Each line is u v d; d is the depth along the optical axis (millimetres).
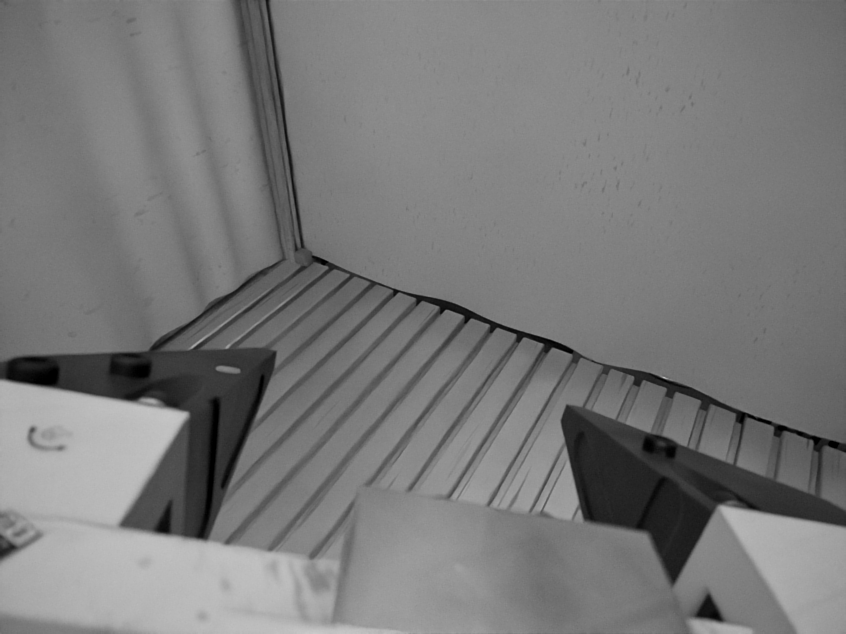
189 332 731
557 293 680
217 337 724
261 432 608
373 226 761
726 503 88
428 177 682
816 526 82
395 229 744
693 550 85
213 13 634
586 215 607
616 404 640
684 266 586
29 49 492
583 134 566
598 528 56
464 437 604
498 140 609
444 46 588
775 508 91
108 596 50
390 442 599
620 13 493
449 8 564
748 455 588
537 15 525
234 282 792
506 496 550
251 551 58
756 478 108
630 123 531
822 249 508
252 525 526
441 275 761
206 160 687
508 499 548
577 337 694
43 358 82
